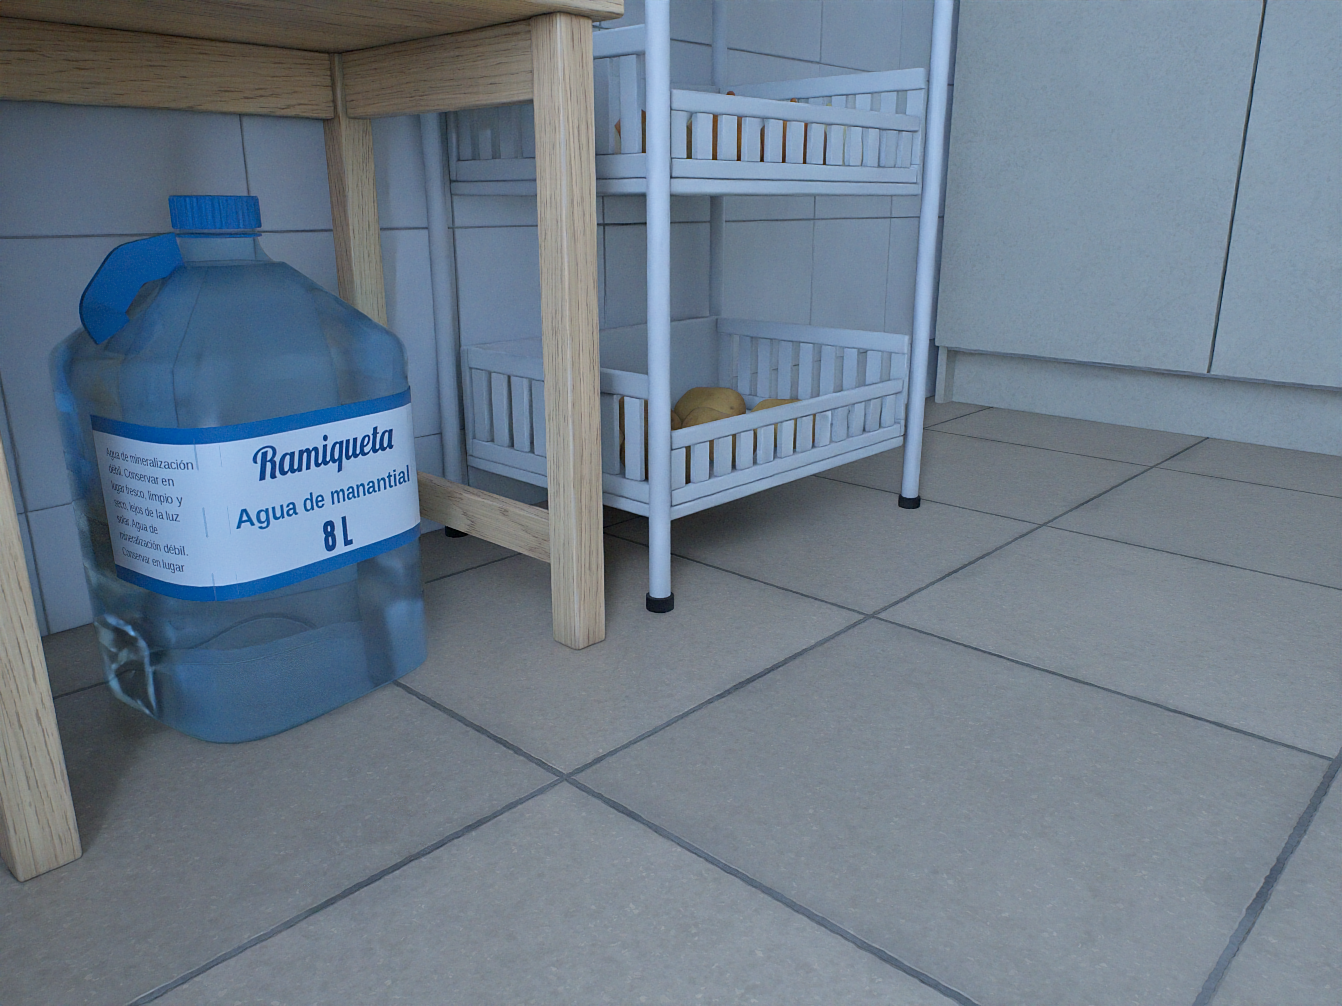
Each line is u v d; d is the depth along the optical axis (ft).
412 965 1.480
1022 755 2.040
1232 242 4.394
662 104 2.384
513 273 3.444
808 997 1.421
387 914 1.586
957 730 2.136
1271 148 4.224
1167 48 4.408
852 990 1.434
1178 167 4.476
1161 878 1.671
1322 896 1.628
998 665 2.434
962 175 5.157
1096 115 4.662
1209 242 4.455
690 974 1.463
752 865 1.703
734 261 4.270
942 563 3.117
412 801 1.883
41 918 1.576
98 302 1.943
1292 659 2.467
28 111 2.344
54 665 2.432
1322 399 4.424
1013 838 1.775
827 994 1.426
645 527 3.458
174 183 2.604
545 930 1.551
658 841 1.766
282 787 1.928
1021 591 2.894
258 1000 1.415
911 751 2.055
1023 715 2.198
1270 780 1.953
